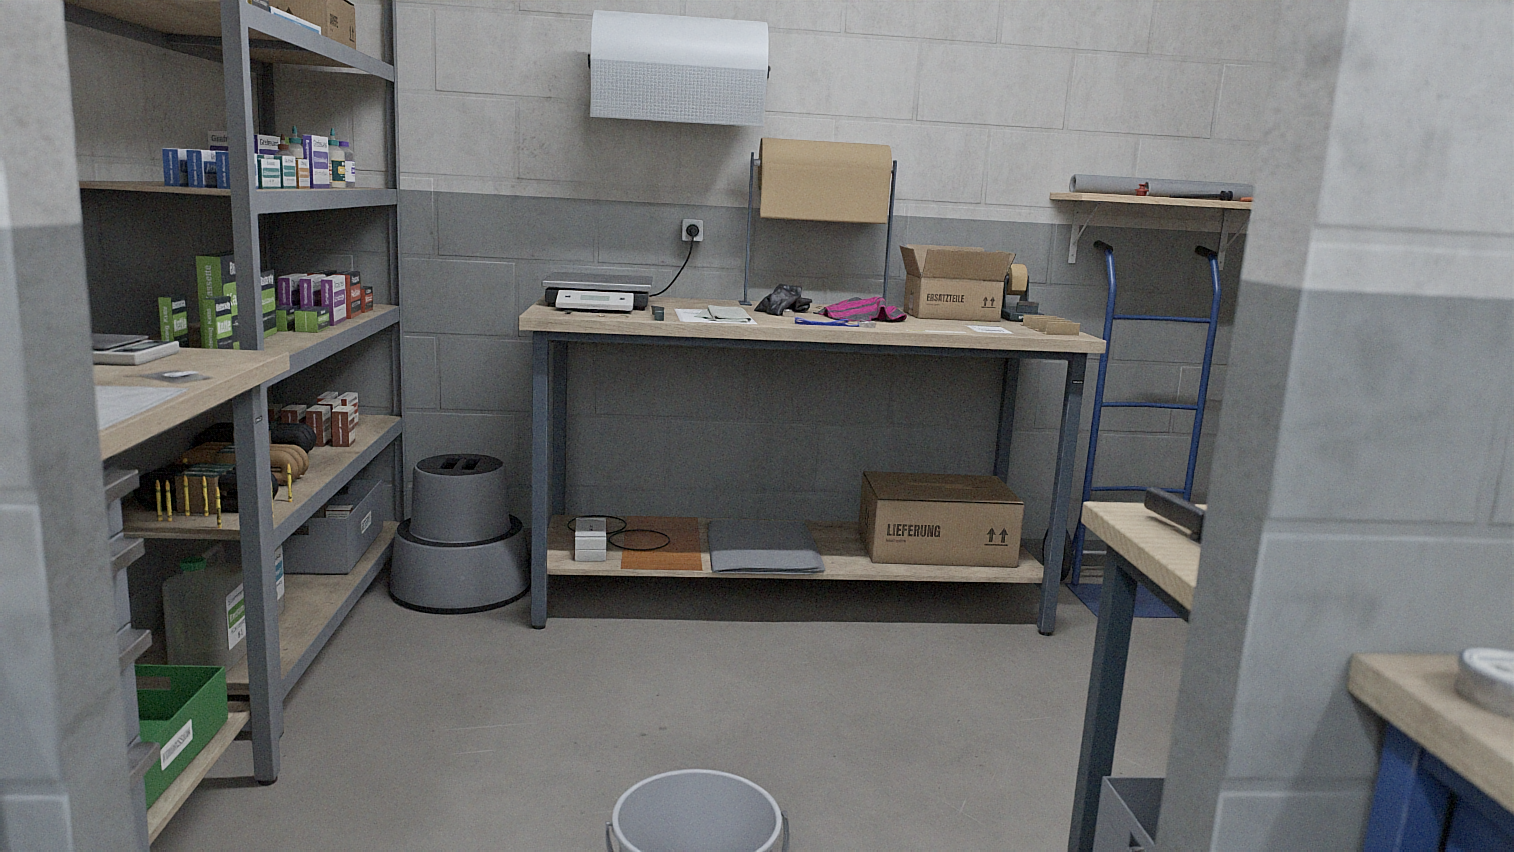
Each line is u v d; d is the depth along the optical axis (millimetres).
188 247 2690
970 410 3572
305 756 2268
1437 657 930
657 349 3431
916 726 2539
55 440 826
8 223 758
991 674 2841
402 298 3298
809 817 2145
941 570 3128
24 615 821
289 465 2438
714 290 3404
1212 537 984
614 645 2894
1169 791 1050
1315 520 904
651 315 2896
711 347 3447
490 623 2993
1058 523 3037
